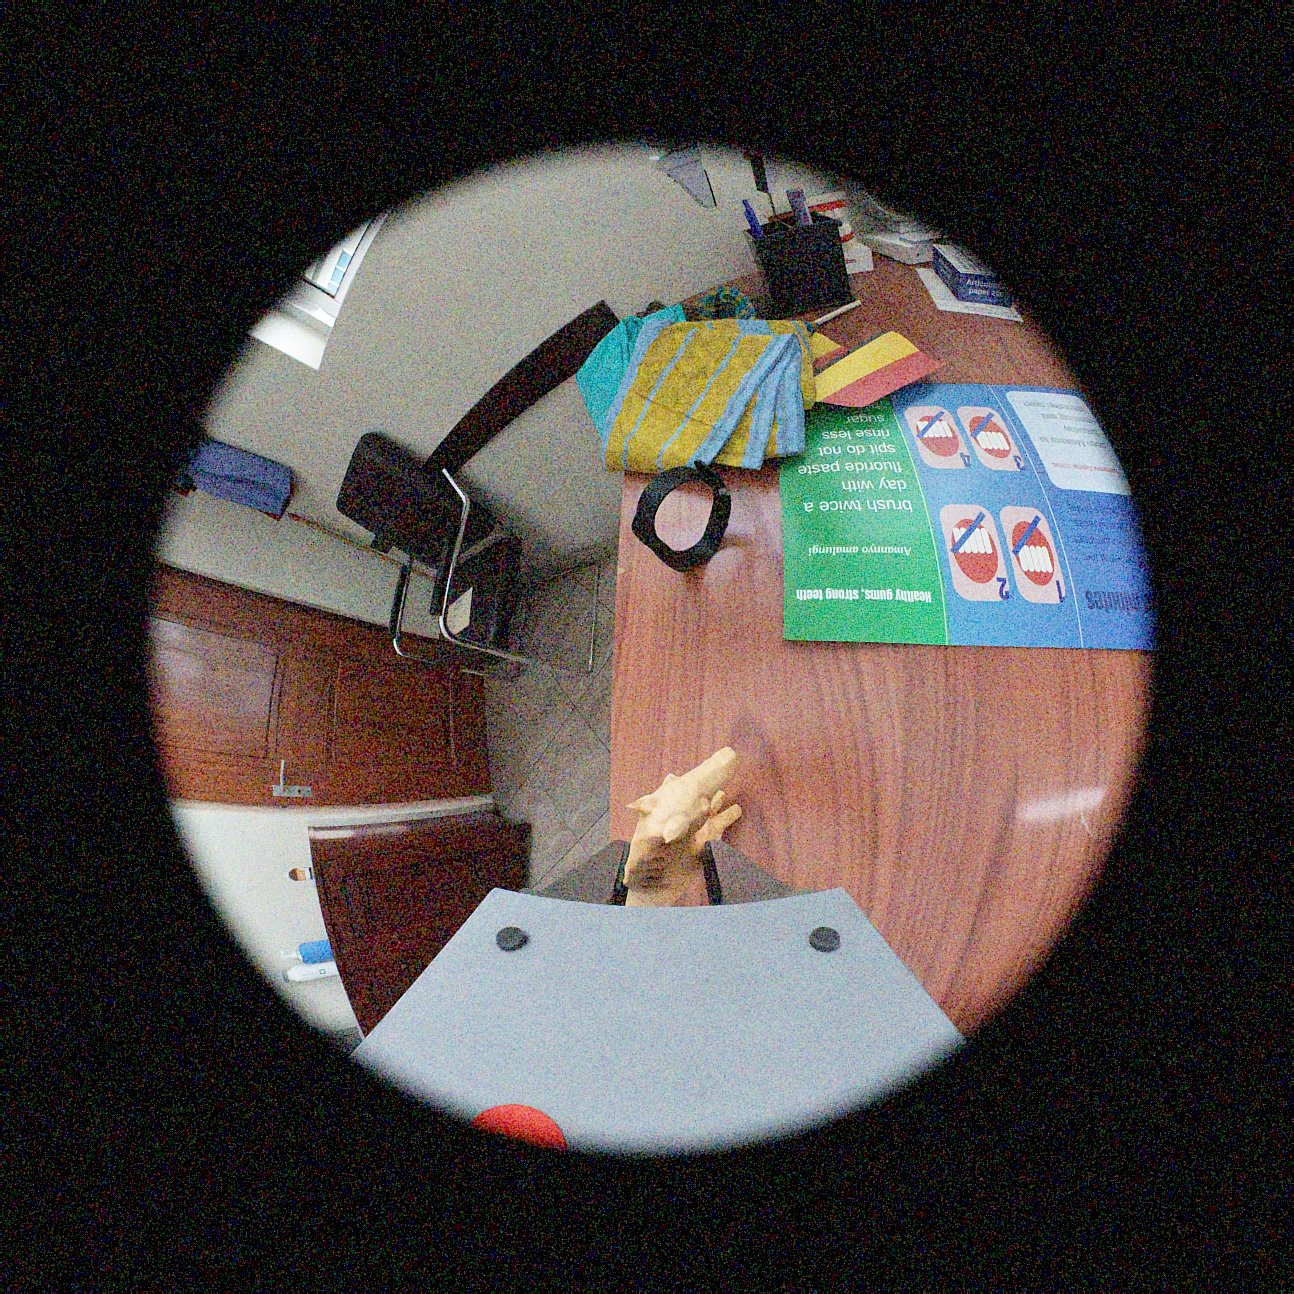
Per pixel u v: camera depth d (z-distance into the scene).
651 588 0.251
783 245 0.148
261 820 0.500
